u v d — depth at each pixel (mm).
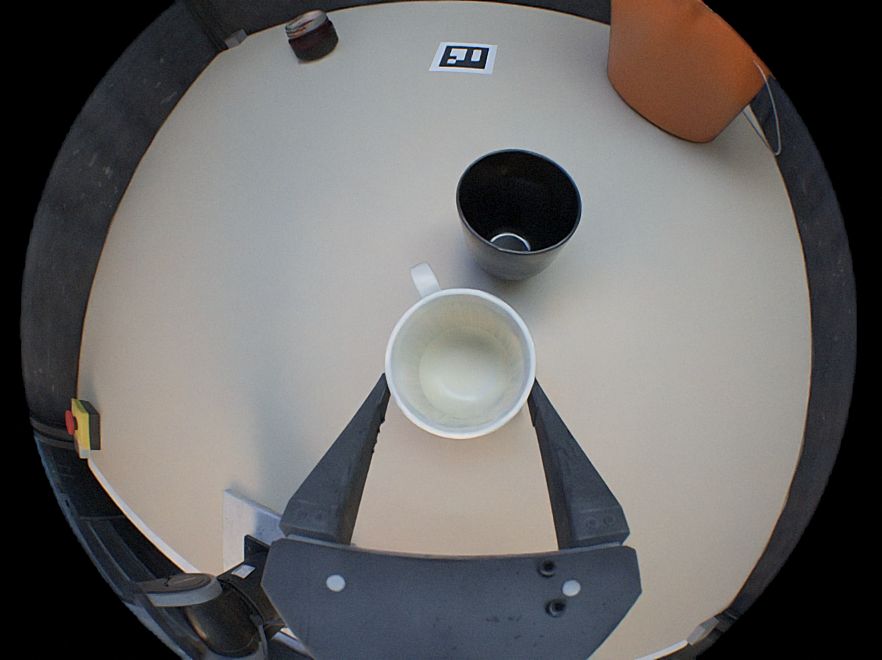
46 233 189
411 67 369
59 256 264
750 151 296
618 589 71
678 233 289
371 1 429
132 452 311
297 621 64
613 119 322
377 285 311
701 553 219
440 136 337
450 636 64
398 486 275
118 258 380
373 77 372
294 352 308
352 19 424
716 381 257
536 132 327
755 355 253
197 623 111
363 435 148
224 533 268
